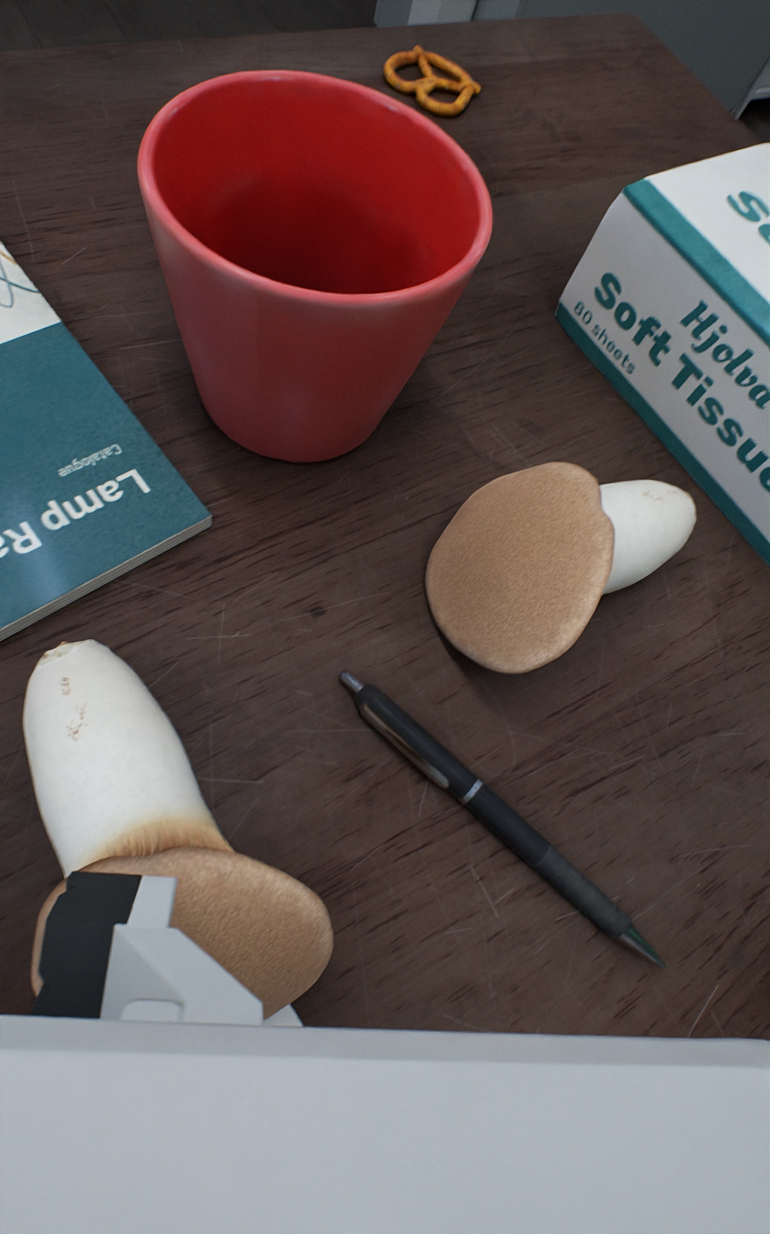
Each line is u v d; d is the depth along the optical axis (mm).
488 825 235
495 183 392
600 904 228
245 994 75
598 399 338
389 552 277
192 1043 54
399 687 254
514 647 233
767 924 247
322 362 218
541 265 371
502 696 262
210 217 252
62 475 251
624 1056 62
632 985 229
